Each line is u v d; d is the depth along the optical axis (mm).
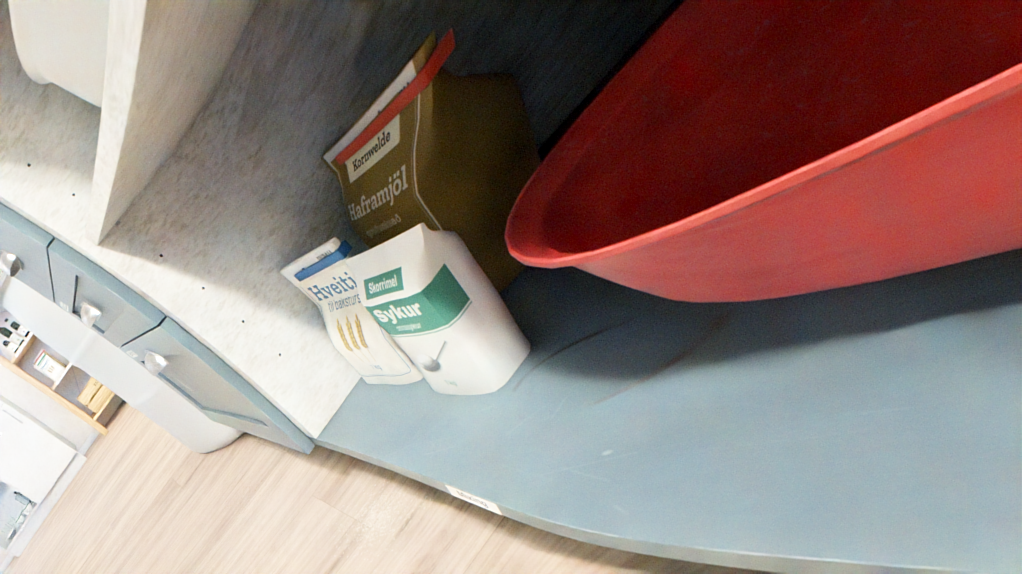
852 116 243
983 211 168
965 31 239
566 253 208
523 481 287
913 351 207
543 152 471
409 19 429
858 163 155
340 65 433
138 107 223
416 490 581
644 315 281
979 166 158
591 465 252
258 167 461
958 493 180
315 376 569
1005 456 182
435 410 411
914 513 181
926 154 154
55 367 3178
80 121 432
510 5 439
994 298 207
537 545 382
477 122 343
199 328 539
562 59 458
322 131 451
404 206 380
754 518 198
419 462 404
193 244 497
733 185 247
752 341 238
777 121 246
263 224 490
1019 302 204
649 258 188
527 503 277
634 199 246
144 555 1382
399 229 405
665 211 247
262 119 442
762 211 166
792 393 217
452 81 333
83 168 453
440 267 301
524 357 335
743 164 247
